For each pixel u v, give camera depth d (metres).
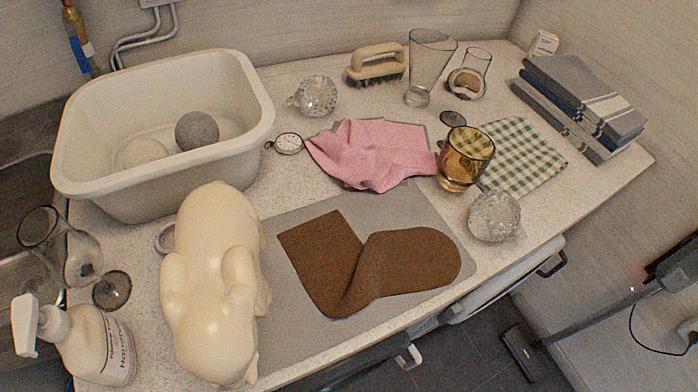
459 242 0.449
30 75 0.430
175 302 0.214
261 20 0.610
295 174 0.499
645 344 0.795
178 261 0.235
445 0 0.774
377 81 0.689
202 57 0.489
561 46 0.828
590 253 0.945
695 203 0.602
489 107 0.691
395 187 0.501
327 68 0.710
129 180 0.313
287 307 0.364
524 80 0.710
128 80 0.447
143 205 0.379
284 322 0.353
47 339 0.190
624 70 0.685
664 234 0.698
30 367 0.633
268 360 0.323
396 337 0.645
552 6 0.800
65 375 0.782
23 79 0.426
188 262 0.242
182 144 0.452
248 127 0.504
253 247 0.286
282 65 0.700
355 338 0.355
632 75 0.670
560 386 1.113
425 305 0.389
